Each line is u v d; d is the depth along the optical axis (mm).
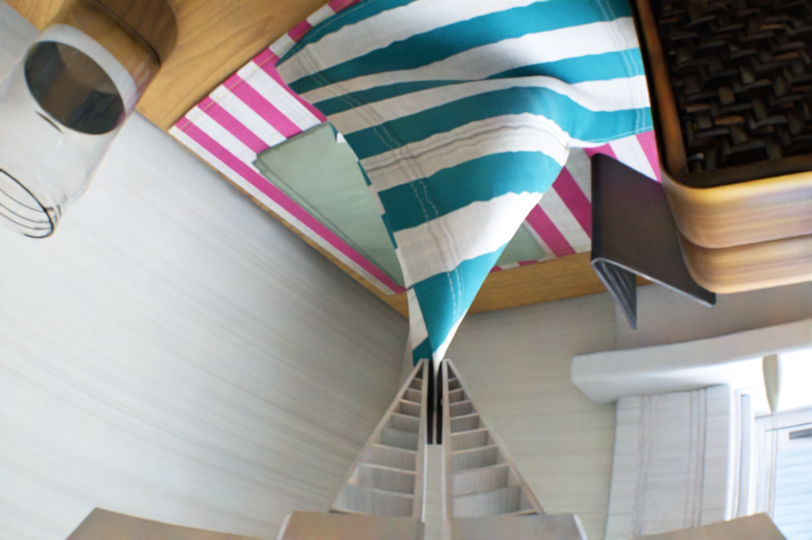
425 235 212
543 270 519
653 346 429
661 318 489
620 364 441
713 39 189
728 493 364
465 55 315
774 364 320
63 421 355
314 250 609
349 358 624
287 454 529
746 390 418
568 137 319
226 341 498
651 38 205
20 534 297
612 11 264
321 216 498
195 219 491
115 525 76
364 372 640
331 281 622
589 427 500
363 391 633
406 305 642
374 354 659
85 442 367
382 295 632
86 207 402
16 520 298
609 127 324
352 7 300
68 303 378
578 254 484
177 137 439
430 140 246
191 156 496
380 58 321
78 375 375
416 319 216
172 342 451
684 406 432
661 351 422
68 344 372
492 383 599
